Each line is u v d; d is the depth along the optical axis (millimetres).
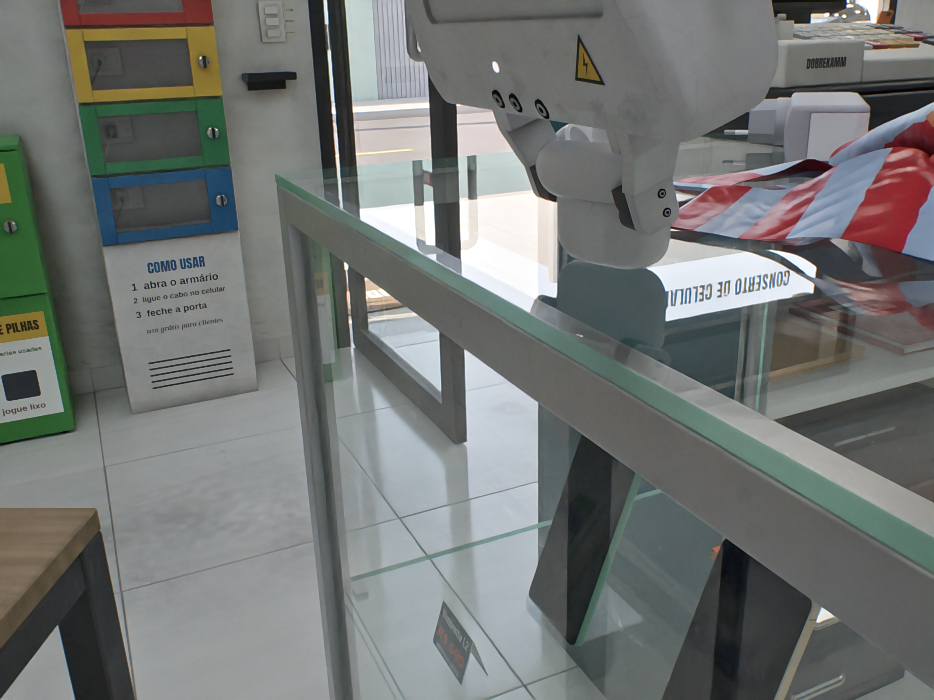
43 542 490
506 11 312
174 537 1920
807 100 622
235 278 2571
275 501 2057
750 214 417
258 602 1689
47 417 2411
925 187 368
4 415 2360
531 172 381
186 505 2051
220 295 2567
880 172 381
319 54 2726
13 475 2221
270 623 1627
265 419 2504
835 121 582
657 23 231
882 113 932
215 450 2323
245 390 2689
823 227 369
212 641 1583
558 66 292
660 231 342
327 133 2812
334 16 2627
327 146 2824
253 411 2560
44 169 2493
